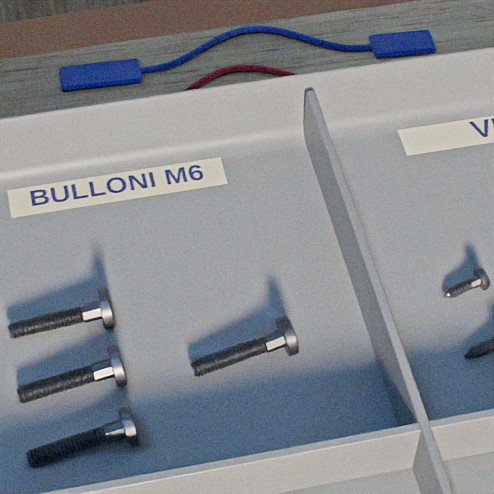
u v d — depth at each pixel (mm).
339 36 541
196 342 450
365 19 547
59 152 485
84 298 459
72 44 1588
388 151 501
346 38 540
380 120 506
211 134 495
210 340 450
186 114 486
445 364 447
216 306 458
